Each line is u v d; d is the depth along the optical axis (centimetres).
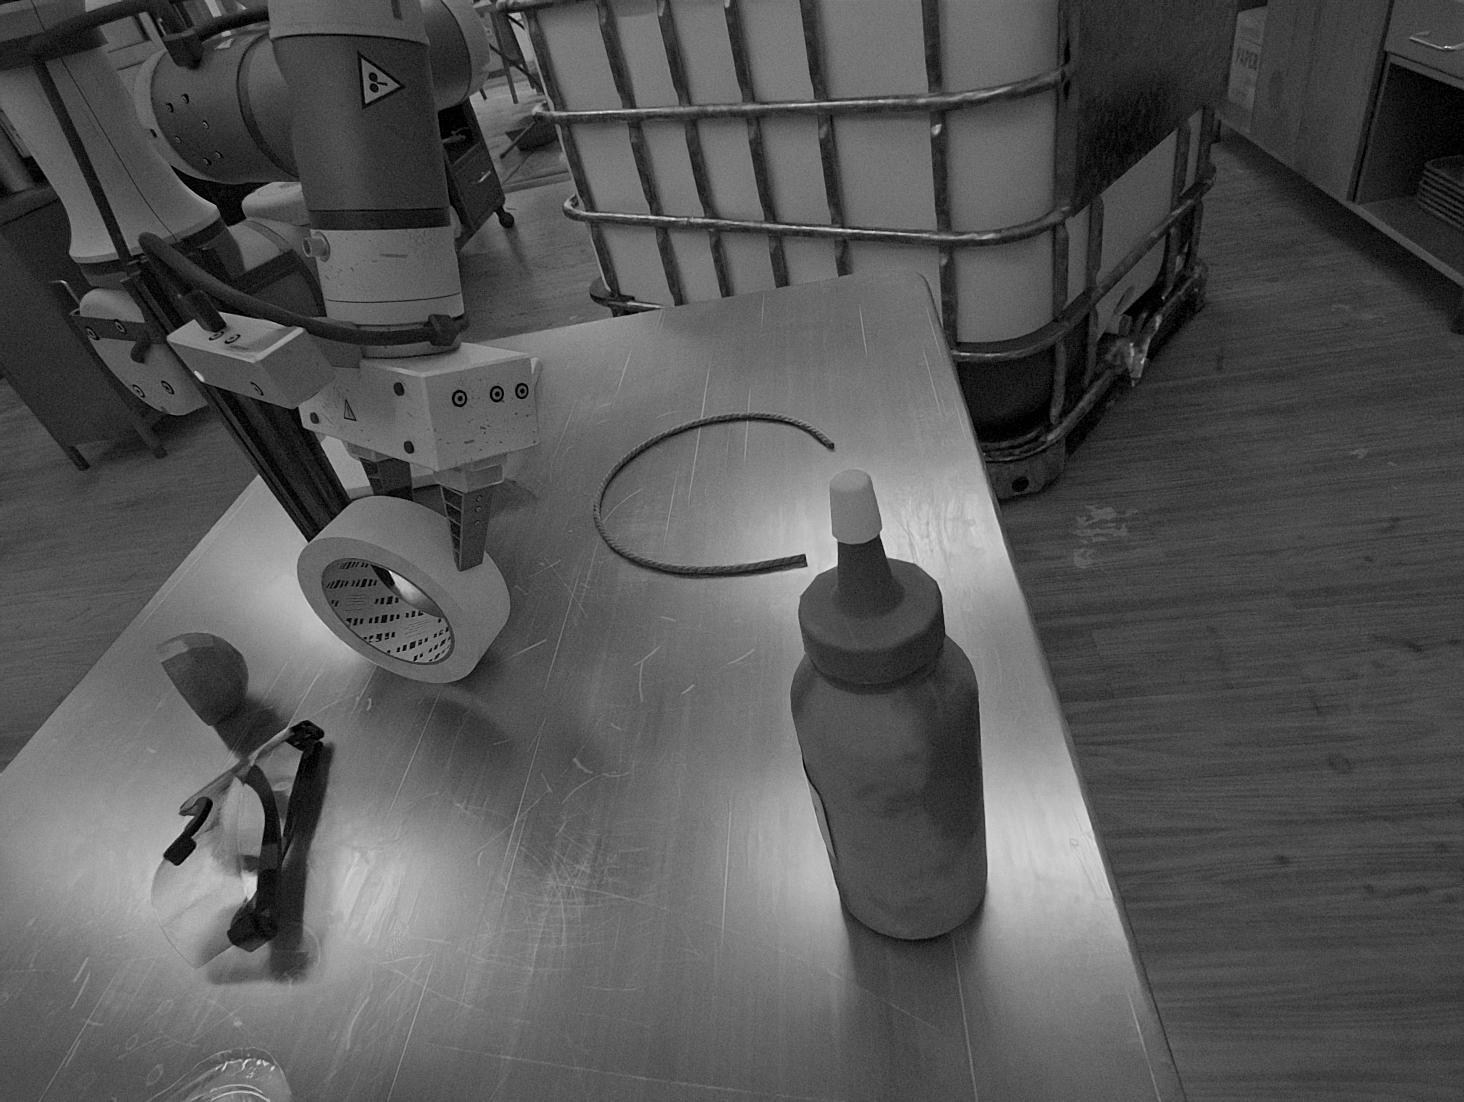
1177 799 117.7
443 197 40.6
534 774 44.5
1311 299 211.7
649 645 50.3
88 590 222.5
